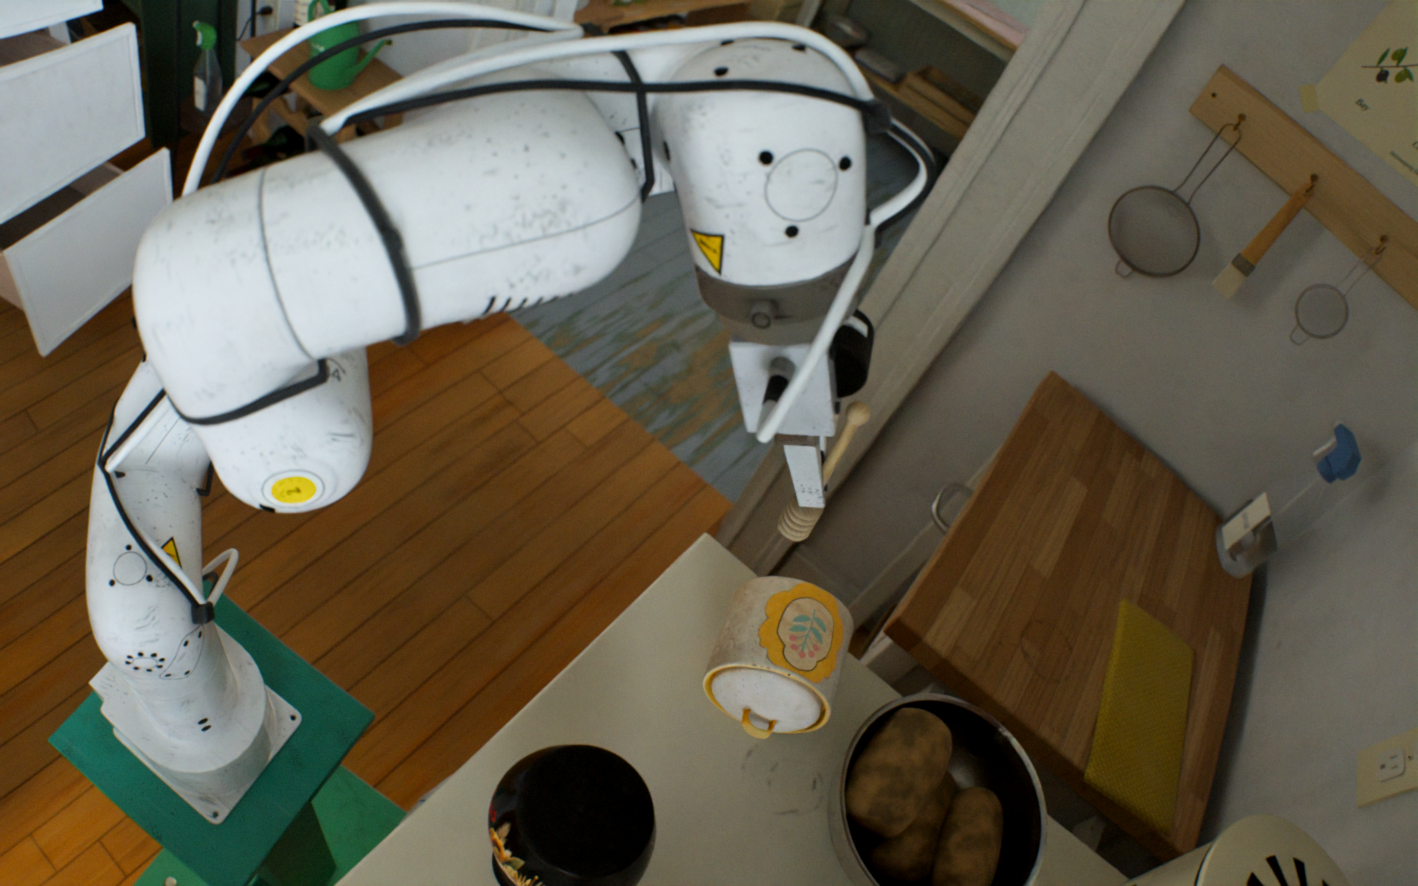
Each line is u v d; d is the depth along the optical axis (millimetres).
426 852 507
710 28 304
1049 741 778
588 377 2087
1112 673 853
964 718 646
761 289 336
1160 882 501
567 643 1634
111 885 1041
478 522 1732
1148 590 969
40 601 1256
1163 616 950
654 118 339
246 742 556
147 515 430
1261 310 982
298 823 843
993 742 643
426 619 1559
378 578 1573
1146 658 887
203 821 564
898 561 1498
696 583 718
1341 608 857
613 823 423
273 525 1553
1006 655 829
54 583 1287
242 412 299
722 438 2113
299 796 611
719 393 2207
